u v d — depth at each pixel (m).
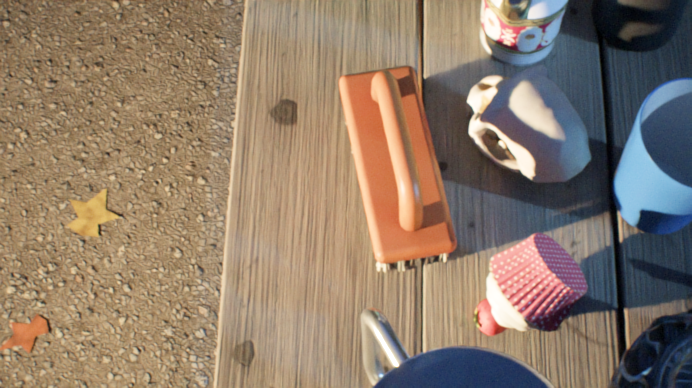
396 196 0.902
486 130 0.930
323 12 1.026
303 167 0.961
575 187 0.951
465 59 1.004
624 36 0.988
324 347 0.895
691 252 0.925
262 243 0.933
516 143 0.900
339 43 1.012
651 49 1.000
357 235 0.935
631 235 0.932
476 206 0.945
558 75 0.996
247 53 1.009
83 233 1.817
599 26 1.005
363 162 0.915
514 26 0.943
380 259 0.885
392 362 0.736
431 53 1.007
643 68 0.999
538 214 0.941
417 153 0.918
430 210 0.897
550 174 0.906
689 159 0.931
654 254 0.925
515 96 0.896
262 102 0.988
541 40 0.968
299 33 1.017
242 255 0.928
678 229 0.920
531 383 0.733
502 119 0.898
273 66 1.003
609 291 0.912
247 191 0.952
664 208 0.871
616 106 0.983
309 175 0.958
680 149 0.931
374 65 1.002
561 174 0.905
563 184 0.952
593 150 0.965
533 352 0.892
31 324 1.752
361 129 0.928
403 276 0.919
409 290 0.914
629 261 0.923
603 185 0.951
